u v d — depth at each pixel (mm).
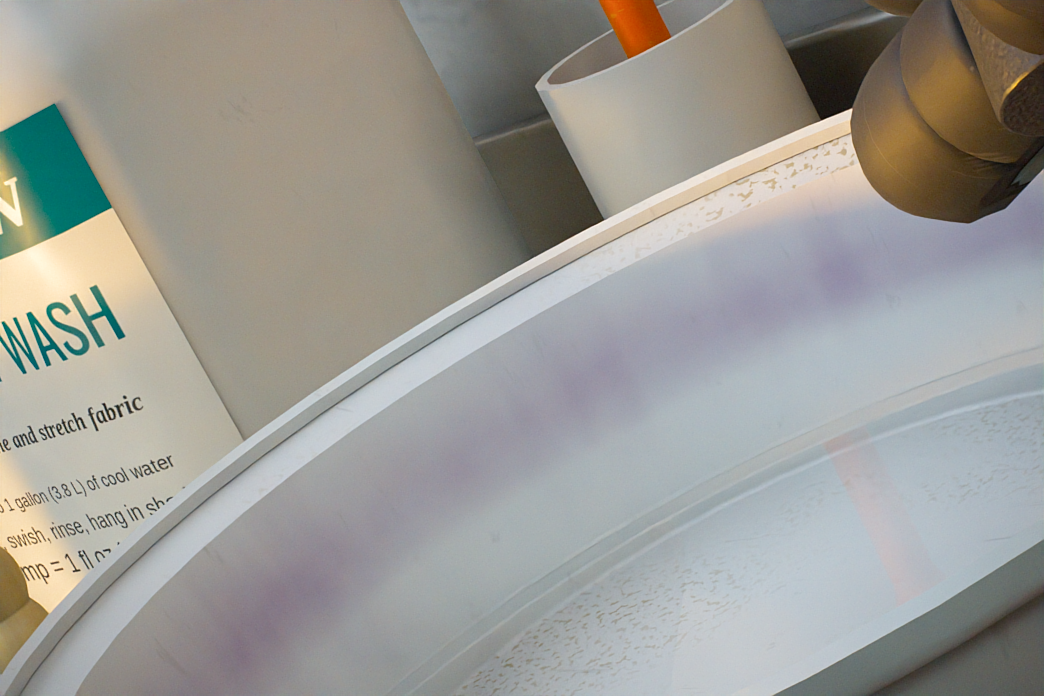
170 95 639
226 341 643
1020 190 182
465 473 522
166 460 652
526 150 790
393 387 524
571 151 678
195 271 639
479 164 723
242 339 645
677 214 532
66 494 680
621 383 529
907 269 512
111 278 635
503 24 790
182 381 642
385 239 681
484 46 800
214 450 647
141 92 634
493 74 803
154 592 477
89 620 470
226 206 645
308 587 501
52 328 649
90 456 665
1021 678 303
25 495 691
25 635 594
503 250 716
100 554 684
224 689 478
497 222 717
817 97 712
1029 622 301
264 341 648
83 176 628
